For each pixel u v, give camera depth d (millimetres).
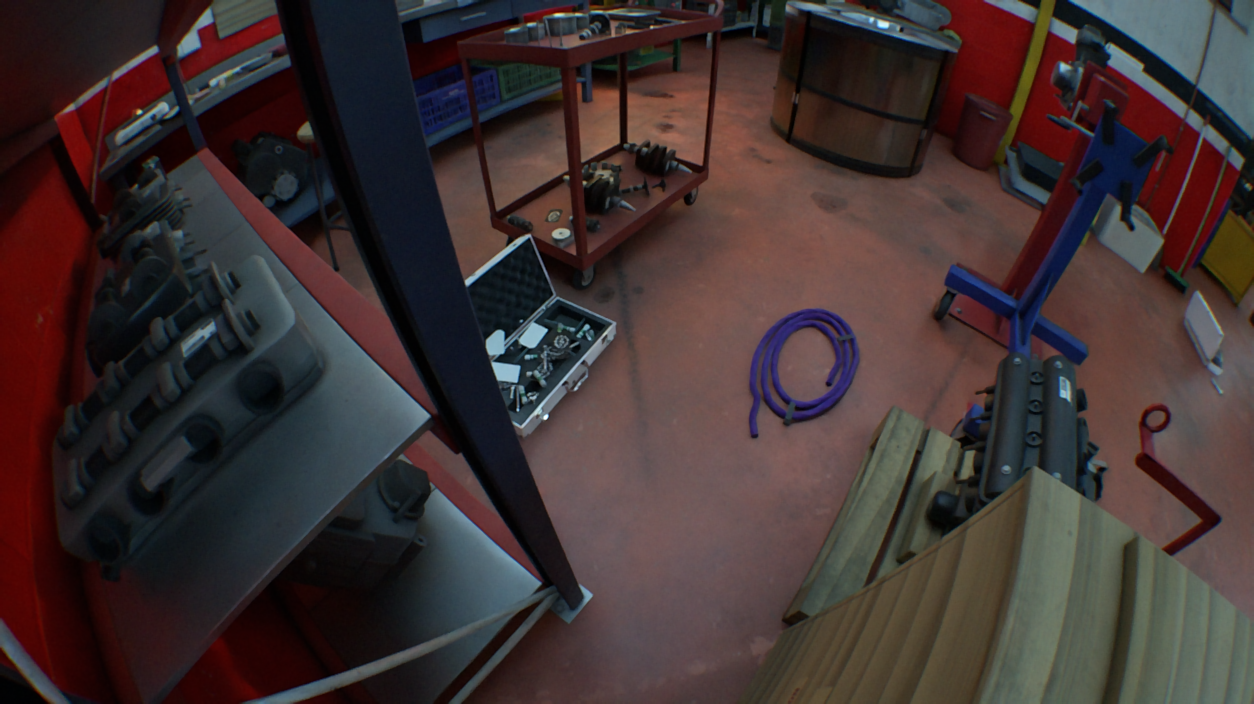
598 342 1319
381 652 696
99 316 305
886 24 2044
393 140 180
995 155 2547
